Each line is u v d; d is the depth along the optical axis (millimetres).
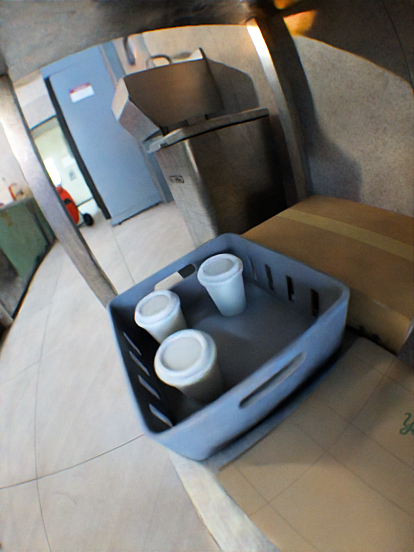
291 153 553
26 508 298
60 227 361
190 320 473
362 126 371
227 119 485
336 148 476
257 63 477
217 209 588
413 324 247
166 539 259
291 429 225
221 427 222
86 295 1224
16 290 1574
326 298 299
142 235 1694
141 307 388
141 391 263
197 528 275
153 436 186
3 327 1312
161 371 263
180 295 485
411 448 137
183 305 498
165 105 650
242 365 349
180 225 1573
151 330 367
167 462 417
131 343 407
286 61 403
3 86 190
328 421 214
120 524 293
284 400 273
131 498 351
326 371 293
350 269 312
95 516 309
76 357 815
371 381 226
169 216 1845
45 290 1591
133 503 339
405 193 370
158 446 456
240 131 519
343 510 123
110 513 318
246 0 222
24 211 2491
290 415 239
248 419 245
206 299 510
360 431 187
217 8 249
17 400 694
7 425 586
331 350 283
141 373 325
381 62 219
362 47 224
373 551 63
